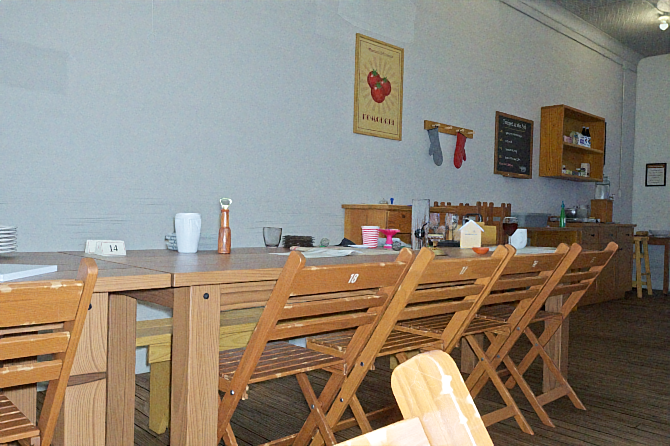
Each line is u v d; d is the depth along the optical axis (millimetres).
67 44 2877
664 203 7939
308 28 3961
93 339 1308
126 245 3117
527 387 2608
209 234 2183
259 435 2337
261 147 3717
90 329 1302
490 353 2620
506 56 5762
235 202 3592
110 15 3021
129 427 1902
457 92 5199
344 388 1961
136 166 3143
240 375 1534
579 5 6251
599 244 6289
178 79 3300
